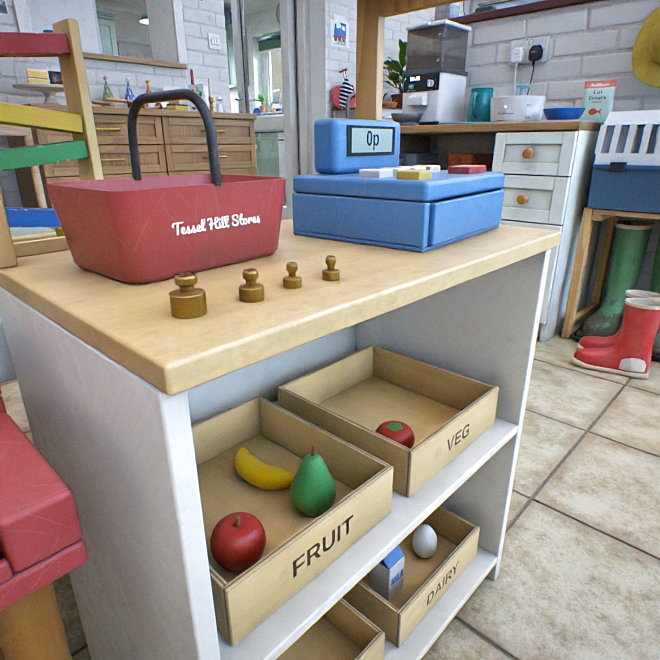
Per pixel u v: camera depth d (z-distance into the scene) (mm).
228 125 2752
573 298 1691
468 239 534
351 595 667
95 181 423
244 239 422
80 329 304
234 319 294
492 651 675
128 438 296
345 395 743
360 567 451
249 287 323
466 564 738
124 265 354
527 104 1690
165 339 264
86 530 444
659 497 966
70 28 640
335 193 511
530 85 1758
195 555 291
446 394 712
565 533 878
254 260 441
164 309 312
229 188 391
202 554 295
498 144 1624
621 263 1703
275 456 599
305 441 581
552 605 742
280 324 285
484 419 645
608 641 688
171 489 269
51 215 681
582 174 1577
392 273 396
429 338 742
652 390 1383
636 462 1072
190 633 313
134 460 299
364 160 576
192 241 381
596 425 1213
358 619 604
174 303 292
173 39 2851
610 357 1472
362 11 673
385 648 625
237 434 618
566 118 1577
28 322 389
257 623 393
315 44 3719
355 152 556
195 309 294
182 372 240
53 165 2178
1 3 2237
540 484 1005
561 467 1056
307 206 539
